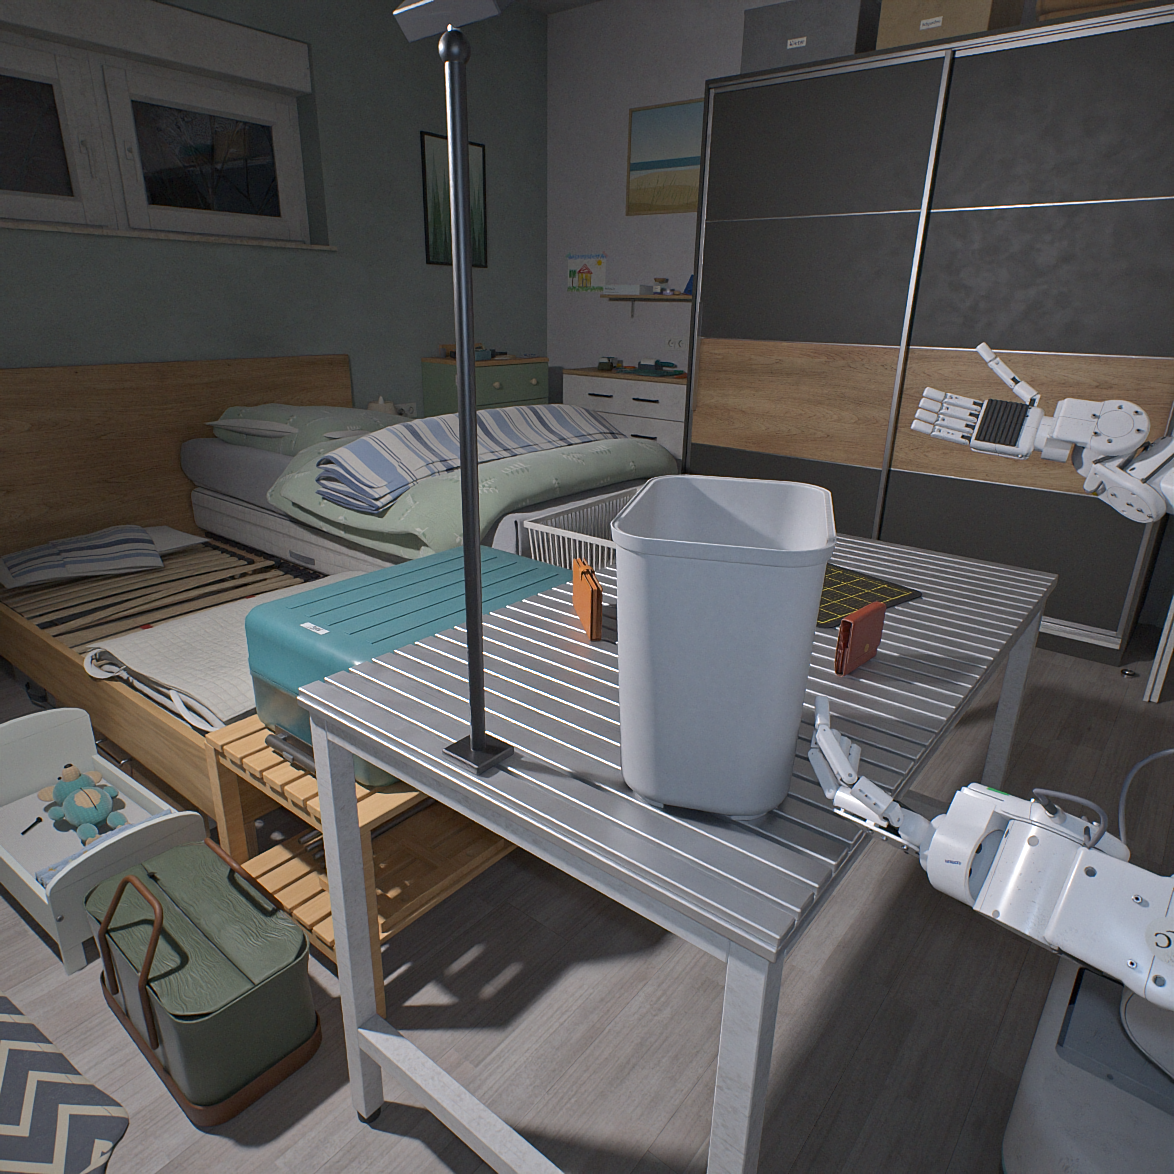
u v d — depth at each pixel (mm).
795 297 3493
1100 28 2670
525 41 4534
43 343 3074
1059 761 2450
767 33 3394
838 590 1482
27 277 2989
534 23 4555
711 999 1595
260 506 3271
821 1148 1322
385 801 1442
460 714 1025
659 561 728
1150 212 2708
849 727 1010
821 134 3257
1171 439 1101
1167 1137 963
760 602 718
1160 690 2796
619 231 4678
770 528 969
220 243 3493
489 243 4663
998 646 1258
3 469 3033
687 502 985
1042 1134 977
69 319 3121
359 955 1232
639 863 760
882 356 3328
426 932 1749
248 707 1871
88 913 1473
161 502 3509
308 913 1606
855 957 1704
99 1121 1344
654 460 2938
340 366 4041
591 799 856
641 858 767
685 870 752
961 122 2979
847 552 1717
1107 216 2782
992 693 2869
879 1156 1312
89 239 3113
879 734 995
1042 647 3246
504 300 4855
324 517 2736
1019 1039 1525
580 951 1705
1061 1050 1254
